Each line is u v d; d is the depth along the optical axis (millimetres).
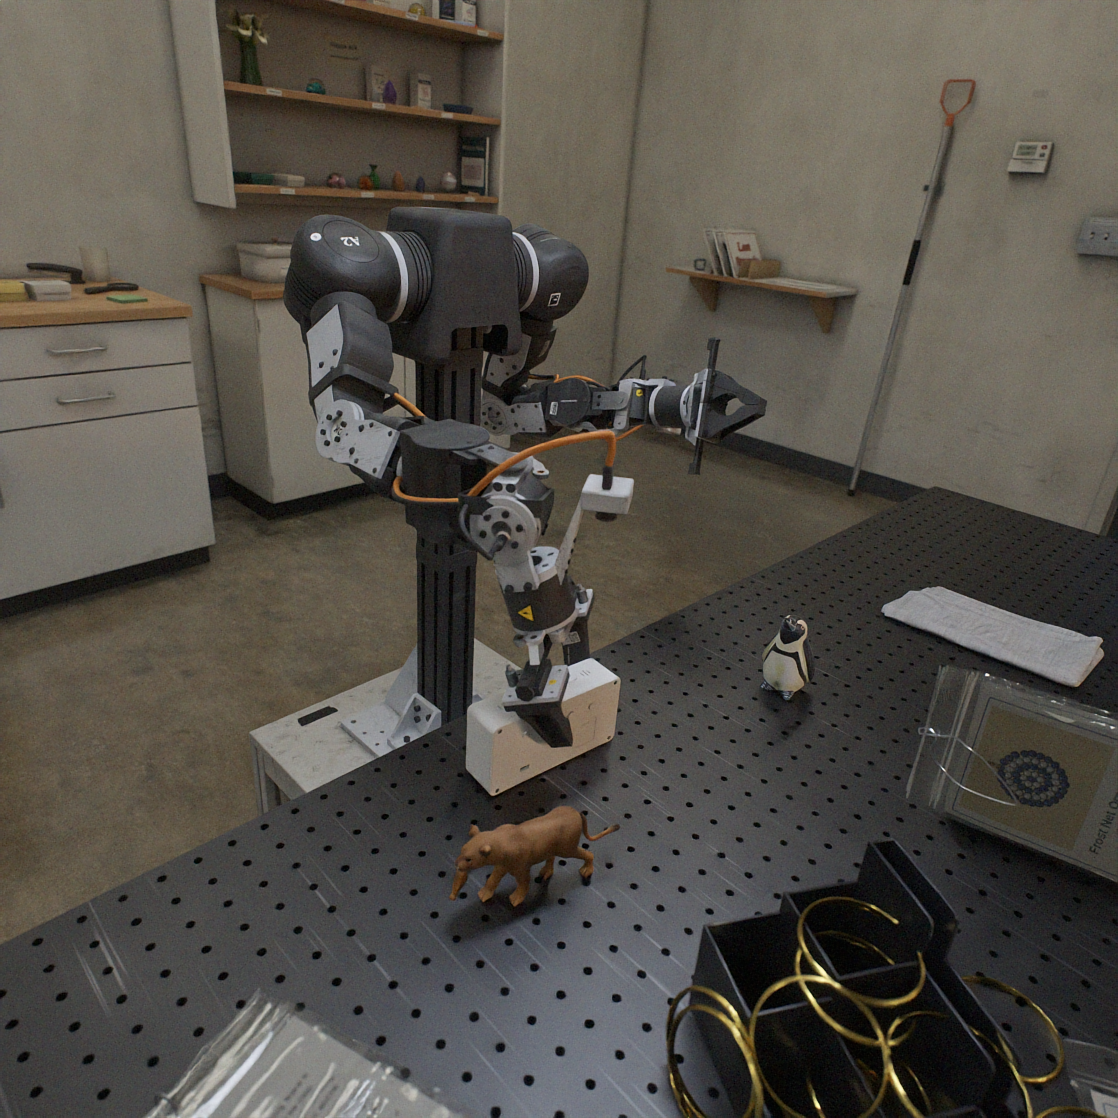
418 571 1147
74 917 547
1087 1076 499
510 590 631
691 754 742
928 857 649
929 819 689
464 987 519
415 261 892
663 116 4100
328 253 817
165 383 2380
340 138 3101
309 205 3115
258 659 2248
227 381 3004
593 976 532
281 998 504
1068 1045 516
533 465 663
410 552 2925
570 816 578
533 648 644
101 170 2596
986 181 3198
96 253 2550
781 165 3744
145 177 2690
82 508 2334
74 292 2387
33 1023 482
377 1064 472
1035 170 3055
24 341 2097
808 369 3906
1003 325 3283
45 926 540
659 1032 501
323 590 2627
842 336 3749
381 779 684
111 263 2702
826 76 3511
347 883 585
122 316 2229
